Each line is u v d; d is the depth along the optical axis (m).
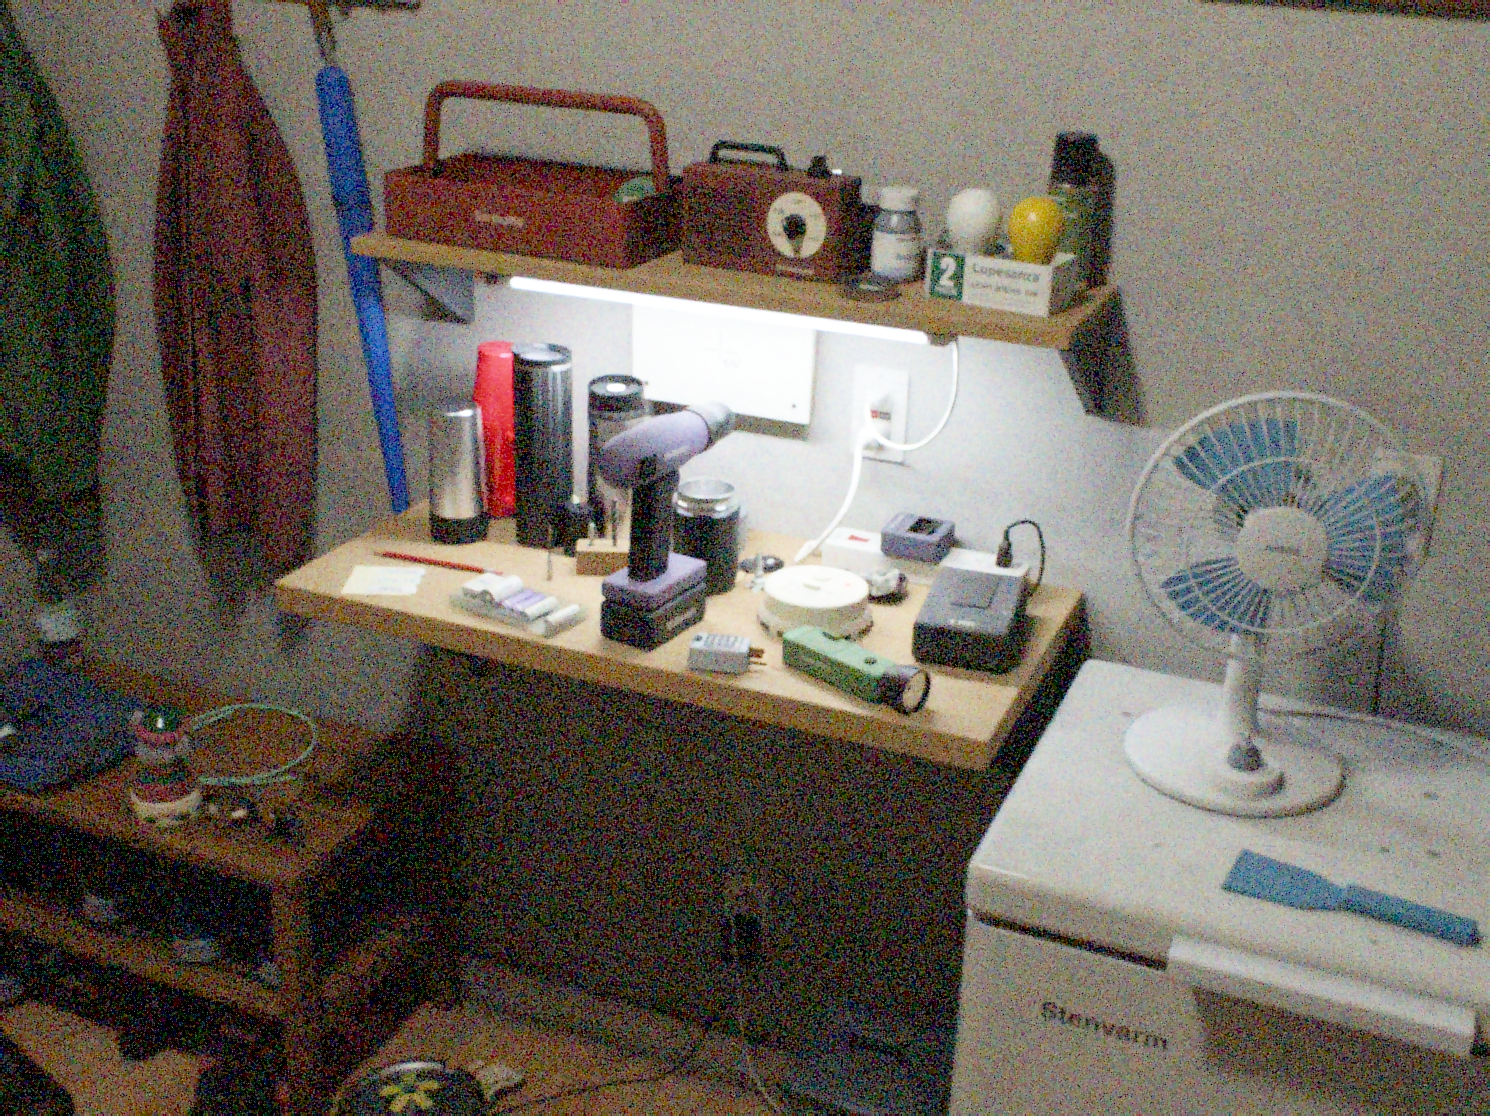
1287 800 1.586
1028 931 1.514
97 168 2.387
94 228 2.392
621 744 2.363
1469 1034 1.326
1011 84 1.835
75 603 2.667
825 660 1.744
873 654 1.744
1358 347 1.784
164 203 2.182
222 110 2.130
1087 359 1.788
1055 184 1.785
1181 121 1.777
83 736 2.406
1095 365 1.836
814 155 1.953
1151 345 1.871
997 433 1.980
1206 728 1.668
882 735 1.691
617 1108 2.424
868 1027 2.027
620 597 1.804
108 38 2.302
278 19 2.182
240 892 2.407
